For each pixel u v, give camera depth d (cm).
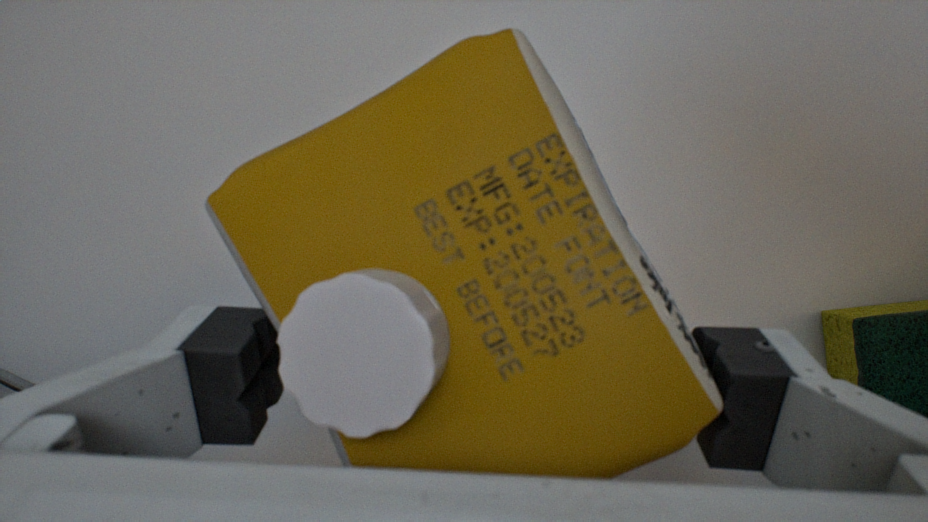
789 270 26.2
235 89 28.2
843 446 7.7
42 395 7.3
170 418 8.6
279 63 28.0
